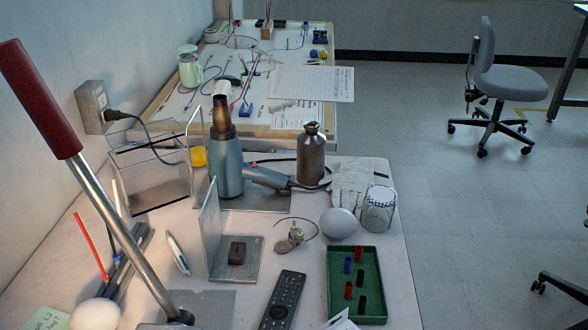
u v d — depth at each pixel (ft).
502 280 6.067
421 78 12.318
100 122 3.345
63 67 3.062
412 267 6.269
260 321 2.369
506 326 5.430
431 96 11.287
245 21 7.116
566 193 7.793
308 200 3.272
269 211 3.136
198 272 2.662
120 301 2.462
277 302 2.397
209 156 3.111
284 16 12.922
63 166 3.119
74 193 3.278
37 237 2.850
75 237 2.909
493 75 8.679
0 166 2.482
